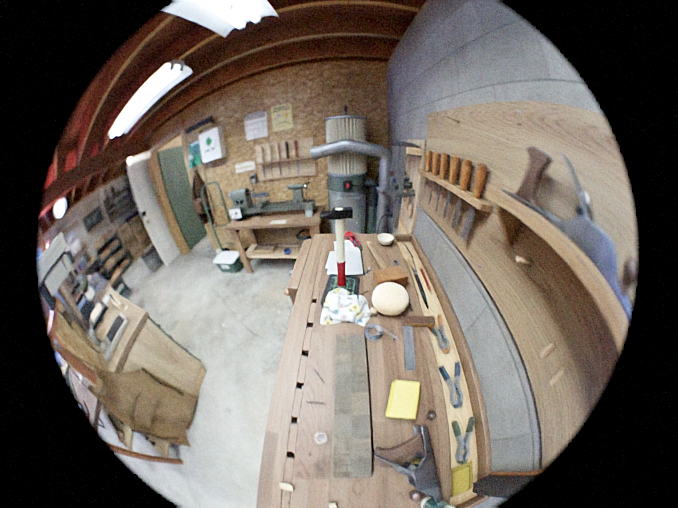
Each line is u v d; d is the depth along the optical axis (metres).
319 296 0.642
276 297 1.720
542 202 0.164
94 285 0.522
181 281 1.880
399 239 1.005
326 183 1.744
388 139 1.418
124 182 1.873
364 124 1.135
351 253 0.833
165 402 0.416
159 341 0.608
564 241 0.085
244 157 1.559
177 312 1.434
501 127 0.216
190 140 1.341
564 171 0.087
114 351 0.260
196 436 0.453
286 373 0.400
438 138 0.548
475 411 0.242
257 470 0.384
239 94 1.106
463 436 0.197
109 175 1.121
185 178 2.218
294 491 0.105
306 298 0.635
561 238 0.090
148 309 1.368
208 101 1.081
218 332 1.319
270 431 0.252
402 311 0.534
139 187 1.372
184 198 2.285
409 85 0.679
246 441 0.569
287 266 2.134
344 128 1.094
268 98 1.180
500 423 0.142
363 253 0.855
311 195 1.830
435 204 0.677
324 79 1.079
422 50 0.375
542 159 0.112
